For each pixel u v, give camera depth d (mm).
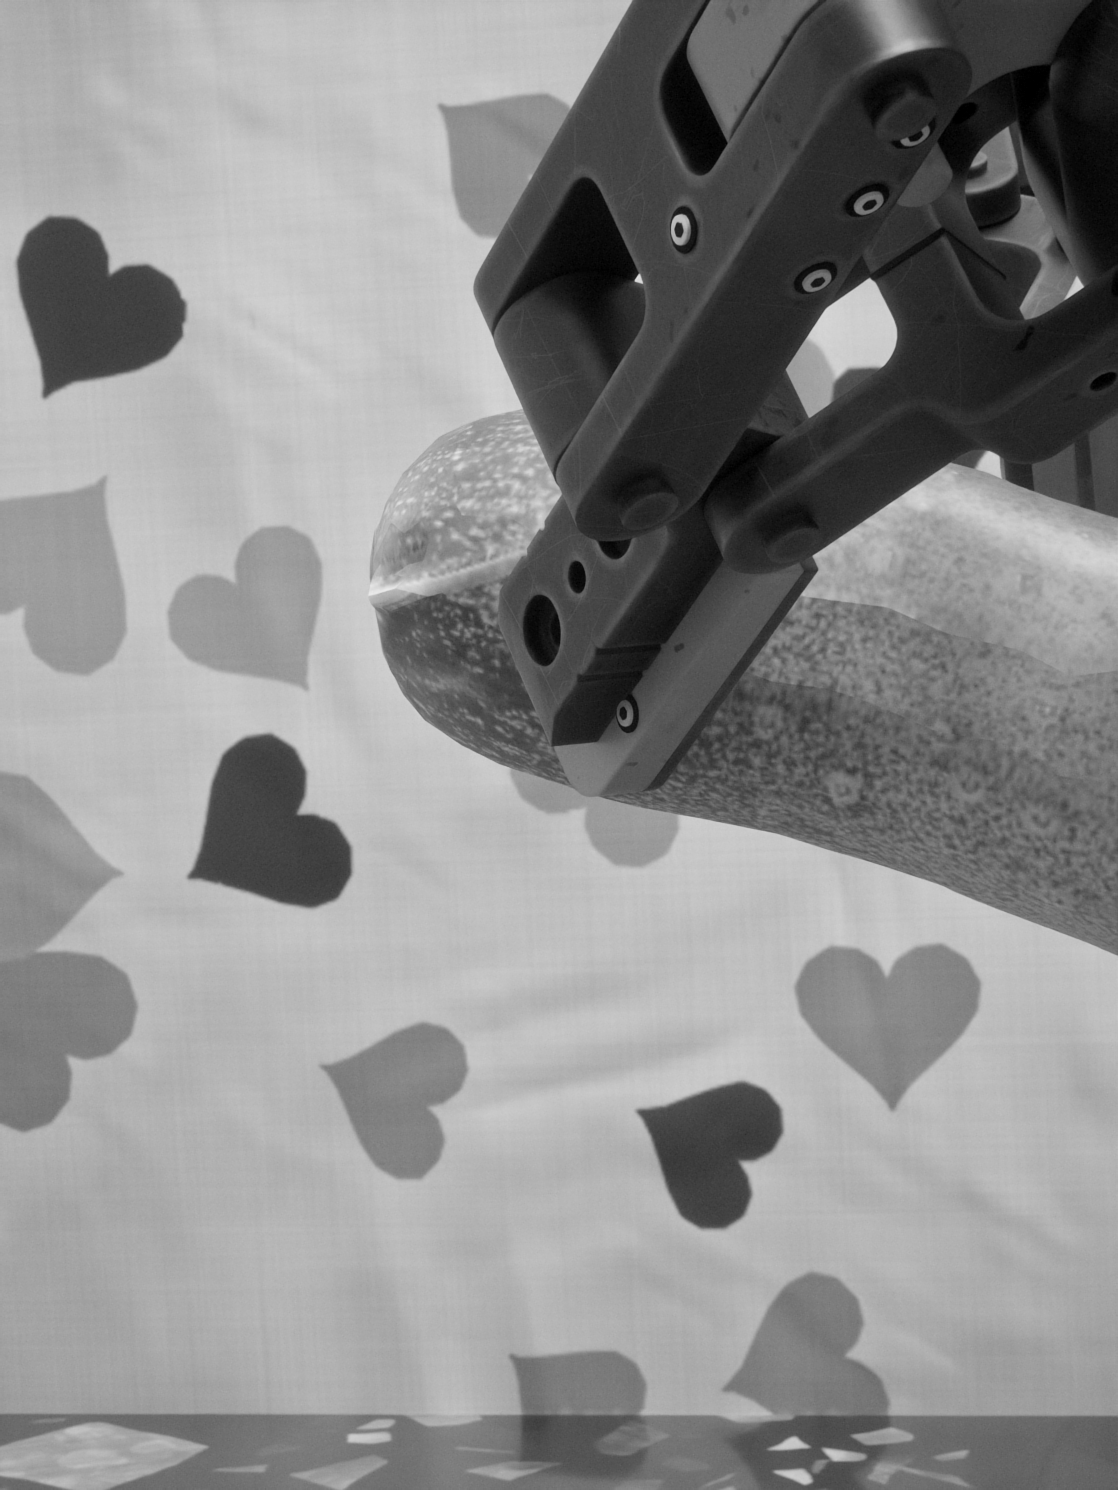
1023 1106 1018
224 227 1036
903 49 328
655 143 350
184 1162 1065
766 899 1026
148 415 1045
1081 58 346
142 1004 1062
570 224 366
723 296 346
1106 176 357
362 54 1024
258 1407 1068
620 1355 1046
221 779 1052
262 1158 1060
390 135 1024
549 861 1036
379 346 1031
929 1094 1023
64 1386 1078
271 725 1047
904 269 375
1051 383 366
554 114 1015
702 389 357
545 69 1015
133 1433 1057
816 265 347
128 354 1044
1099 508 488
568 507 368
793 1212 1033
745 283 346
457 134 1021
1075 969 1012
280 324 1035
